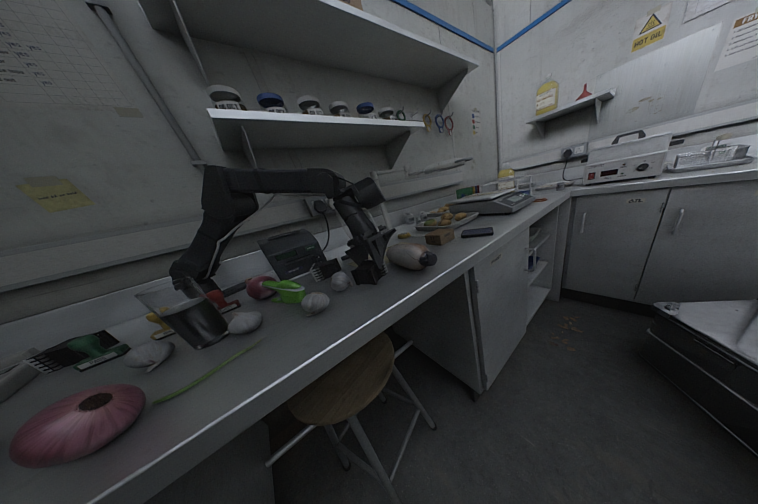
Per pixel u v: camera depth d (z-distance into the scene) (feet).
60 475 0.581
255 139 1.985
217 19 1.721
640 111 3.749
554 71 4.325
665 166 3.512
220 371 0.868
